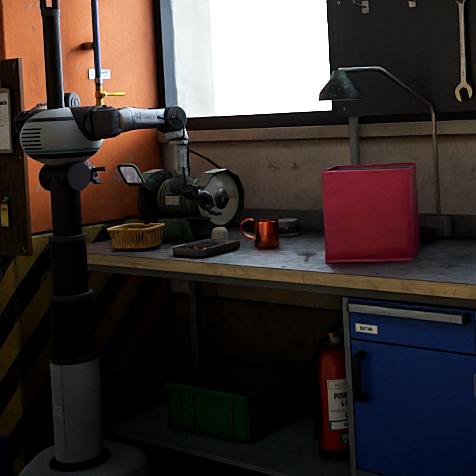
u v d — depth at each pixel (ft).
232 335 12.116
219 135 11.947
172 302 12.783
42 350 10.958
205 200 9.415
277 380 10.845
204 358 12.100
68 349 8.808
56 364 8.798
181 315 12.685
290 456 9.507
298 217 11.109
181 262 9.180
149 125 9.034
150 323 12.451
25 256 10.801
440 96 9.759
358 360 7.885
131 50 12.328
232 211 10.715
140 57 12.462
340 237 8.557
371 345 7.960
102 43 11.905
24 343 10.749
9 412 10.865
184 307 12.643
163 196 10.778
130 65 12.303
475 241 9.457
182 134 9.299
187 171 9.304
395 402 7.835
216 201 10.472
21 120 9.195
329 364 9.323
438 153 10.114
